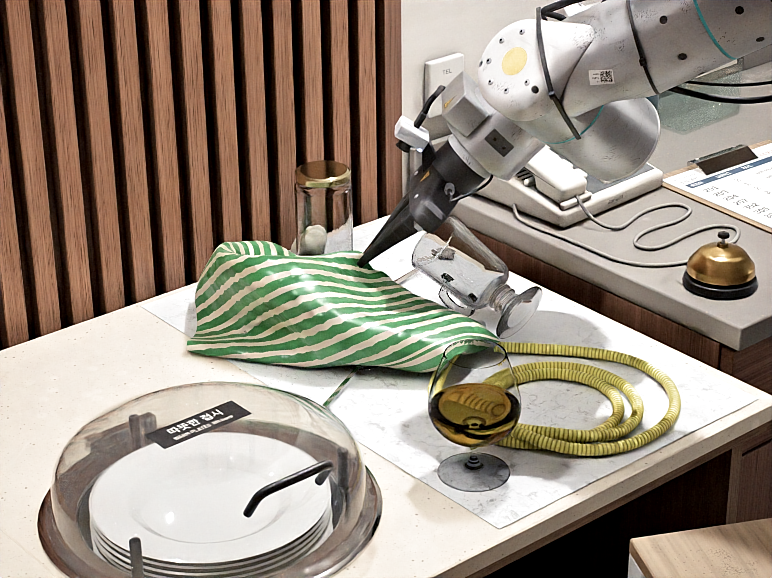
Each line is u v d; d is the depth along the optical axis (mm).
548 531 1724
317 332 1938
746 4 1657
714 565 1643
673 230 2207
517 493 1751
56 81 1964
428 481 1772
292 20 2169
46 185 2001
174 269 2159
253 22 2112
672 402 1884
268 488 1571
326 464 1607
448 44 2328
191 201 2143
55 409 1911
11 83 1937
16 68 1927
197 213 2153
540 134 1812
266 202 2217
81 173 2045
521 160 1954
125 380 1966
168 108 2074
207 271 2056
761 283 2072
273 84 2169
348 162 2283
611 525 2165
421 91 2324
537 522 1710
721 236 2040
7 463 1814
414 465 1799
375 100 2278
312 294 1945
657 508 2091
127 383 1960
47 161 2010
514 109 1763
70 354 2021
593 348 1990
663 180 2337
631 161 1878
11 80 1935
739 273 2030
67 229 2039
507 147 1935
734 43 1686
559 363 1961
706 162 2366
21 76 1934
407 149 1982
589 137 1822
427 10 2284
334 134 2252
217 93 2112
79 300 2083
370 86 2265
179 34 2055
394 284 2033
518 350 2001
